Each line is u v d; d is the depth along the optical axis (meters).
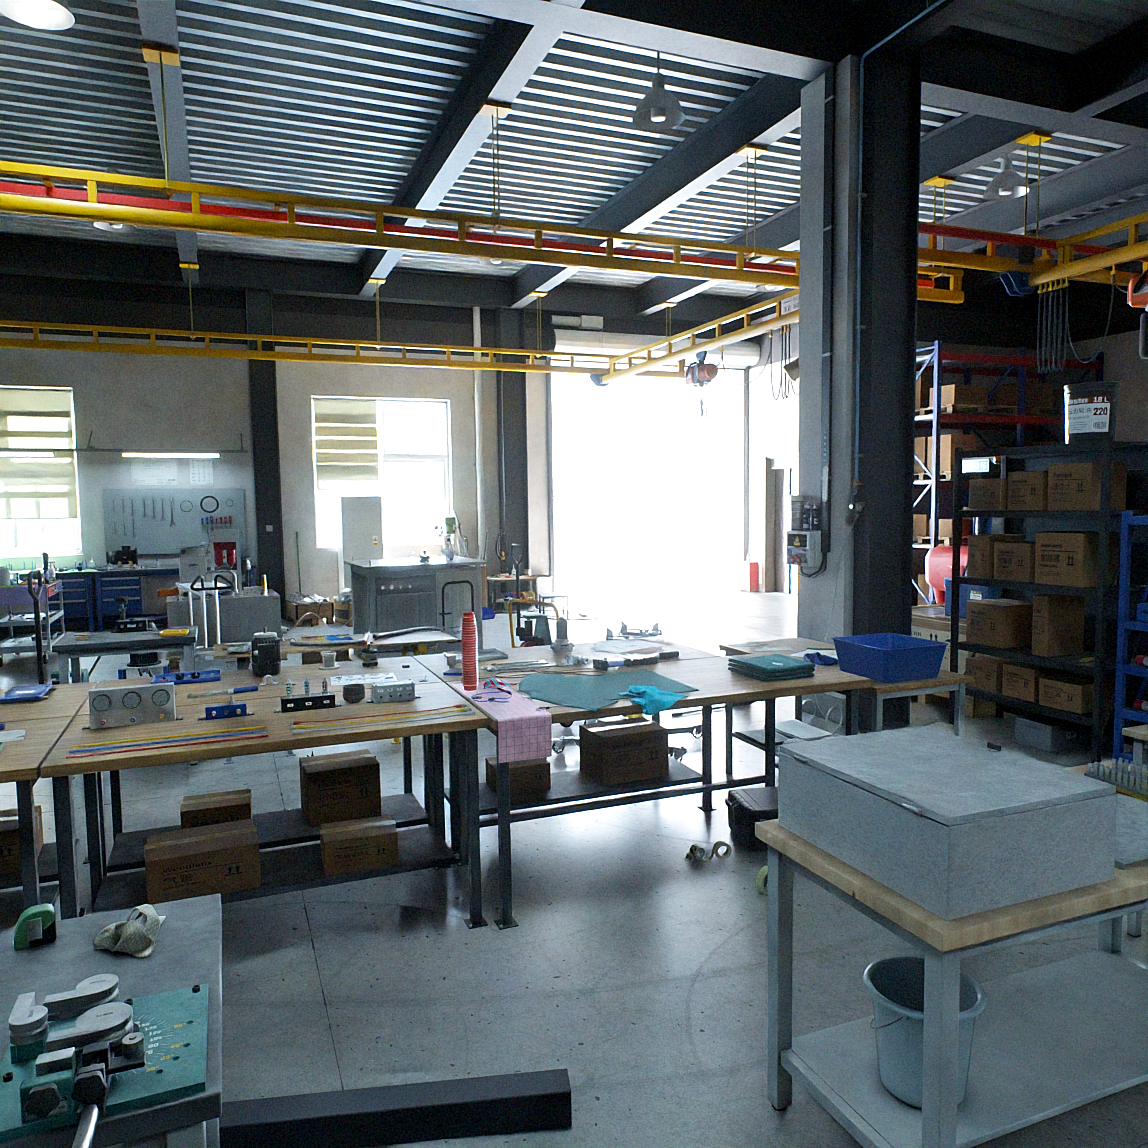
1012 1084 2.257
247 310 12.410
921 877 1.899
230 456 12.737
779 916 2.371
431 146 8.677
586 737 4.780
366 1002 2.982
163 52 5.918
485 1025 2.842
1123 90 6.739
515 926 3.495
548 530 14.676
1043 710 5.752
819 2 6.244
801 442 6.814
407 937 3.423
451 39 6.771
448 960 3.247
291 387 12.986
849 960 3.210
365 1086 2.554
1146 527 5.573
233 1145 2.263
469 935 3.432
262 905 3.715
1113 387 5.470
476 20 6.451
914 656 4.195
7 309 11.588
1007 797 1.939
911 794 1.966
